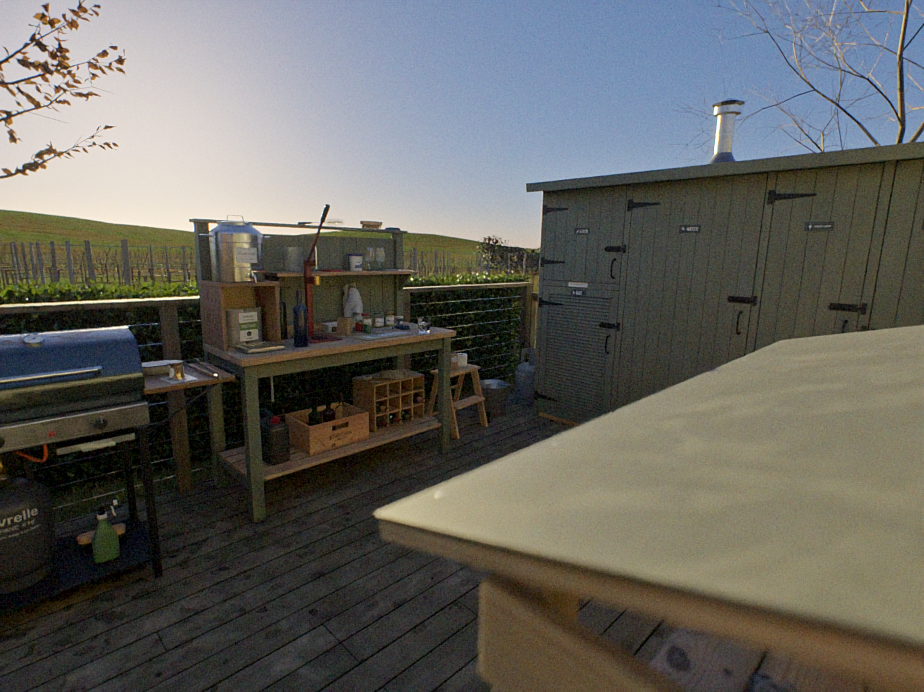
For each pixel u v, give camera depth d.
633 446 0.443
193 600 1.949
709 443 0.412
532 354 4.482
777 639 0.186
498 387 4.282
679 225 3.227
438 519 0.337
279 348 2.526
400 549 2.311
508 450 3.502
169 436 3.294
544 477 0.394
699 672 0.615
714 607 0.201
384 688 1.576
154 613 1.876
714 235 3.085
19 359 1.703
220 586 2.033
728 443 0.403
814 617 0.175
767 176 2.854
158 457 3.153
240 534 2.407
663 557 0.233
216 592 1.997
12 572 1.797
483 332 5.202
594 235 3.666
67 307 2.308
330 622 1.848
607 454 0.431
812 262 2.746
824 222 2.684
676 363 3.348
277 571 2.135
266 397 3.652
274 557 2.232
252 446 2.438
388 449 3.478
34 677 1.588
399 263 3.541
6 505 1.770
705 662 0.630
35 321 2.630
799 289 2.804
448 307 4.800
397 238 3.497
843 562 0.204
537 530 0.290
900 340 0.851
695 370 3.265
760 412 0.492
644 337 3.486
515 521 0.310
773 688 0.562
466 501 0.366
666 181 3.275
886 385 0.520
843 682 0.605
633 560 0.235
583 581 0.246
